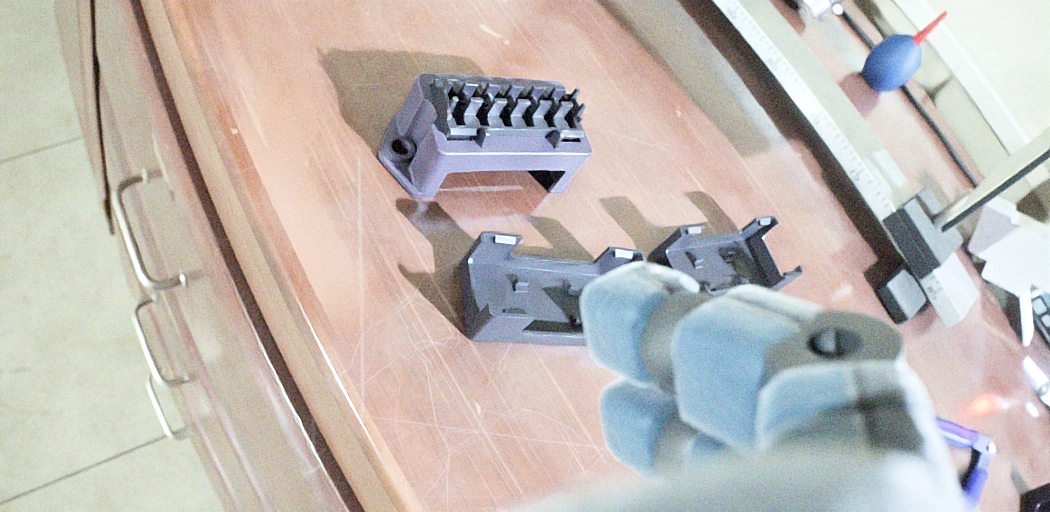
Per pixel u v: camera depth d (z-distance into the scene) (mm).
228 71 282
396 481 232
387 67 323
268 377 355
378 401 242
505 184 319
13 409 835
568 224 323
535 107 292
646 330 94
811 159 455
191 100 285
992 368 448
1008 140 609
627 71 406
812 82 457
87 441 874
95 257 1014
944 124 636
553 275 302
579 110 302
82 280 985
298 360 328
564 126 300
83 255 1005
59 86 1119
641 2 458
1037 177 594
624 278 103
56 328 928
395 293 266
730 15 477
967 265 504
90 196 1057
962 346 439
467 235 295
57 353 911
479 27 368
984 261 526
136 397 945
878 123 545
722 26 494
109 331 971
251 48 293
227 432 541
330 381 243
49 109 1088
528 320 259
